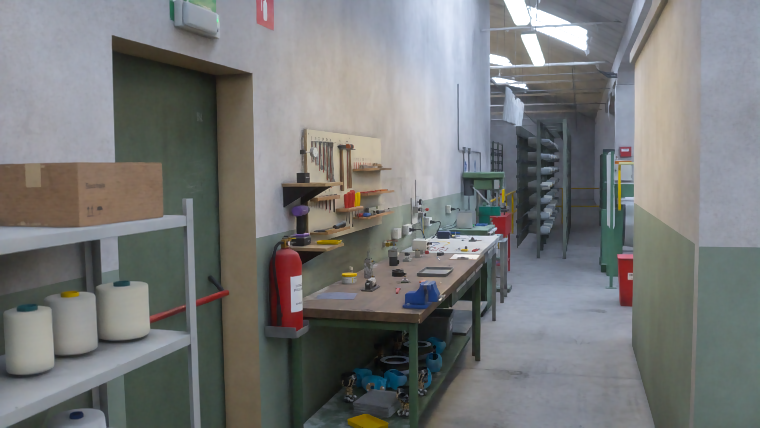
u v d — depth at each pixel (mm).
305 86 3922
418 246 5991
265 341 3441
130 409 2719
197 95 3197
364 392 4362
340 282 4411
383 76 5471
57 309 1768
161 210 1990
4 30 1841
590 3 10028
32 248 1447
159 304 2915
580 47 14414
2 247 1368
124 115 2678
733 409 2764
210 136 3315
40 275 1982
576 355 5849
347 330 4661
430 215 7218
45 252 2002
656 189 4324
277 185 3570
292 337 3383
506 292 8528
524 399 4763
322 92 4182
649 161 4766
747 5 2654
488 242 6624
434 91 7381
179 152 3057
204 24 2744
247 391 3406
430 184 7208
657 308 4202
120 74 2650
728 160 2712
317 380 4130
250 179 3325
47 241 1490
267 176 3455
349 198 4388
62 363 1743
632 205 10193
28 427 1931
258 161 3356
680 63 3277
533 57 6644
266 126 3439
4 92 1846
